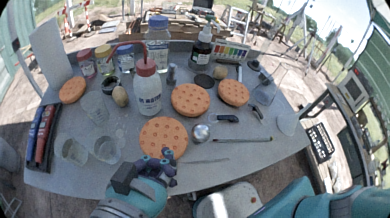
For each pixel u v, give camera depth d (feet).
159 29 0.955
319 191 2.661
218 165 0.900
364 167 1.220
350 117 1.992
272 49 10.059
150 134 0.849
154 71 0.765
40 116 0.637
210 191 2.989
